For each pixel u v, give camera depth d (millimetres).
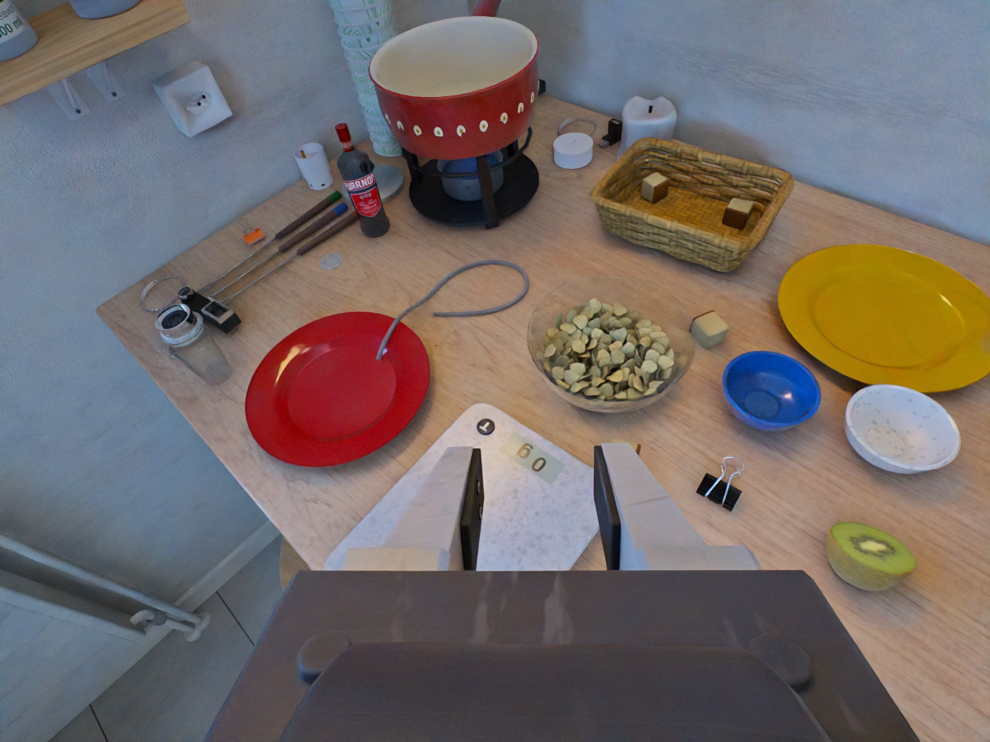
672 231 623
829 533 426
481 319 646
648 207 719
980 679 388
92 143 663
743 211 656
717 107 758
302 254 751
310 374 621
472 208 751
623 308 593
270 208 830
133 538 1017
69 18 552
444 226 755
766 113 717
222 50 712
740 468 501
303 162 802
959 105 575
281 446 553
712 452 514
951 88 570
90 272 734
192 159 754
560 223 731
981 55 538
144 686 1149
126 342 695
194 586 1202
